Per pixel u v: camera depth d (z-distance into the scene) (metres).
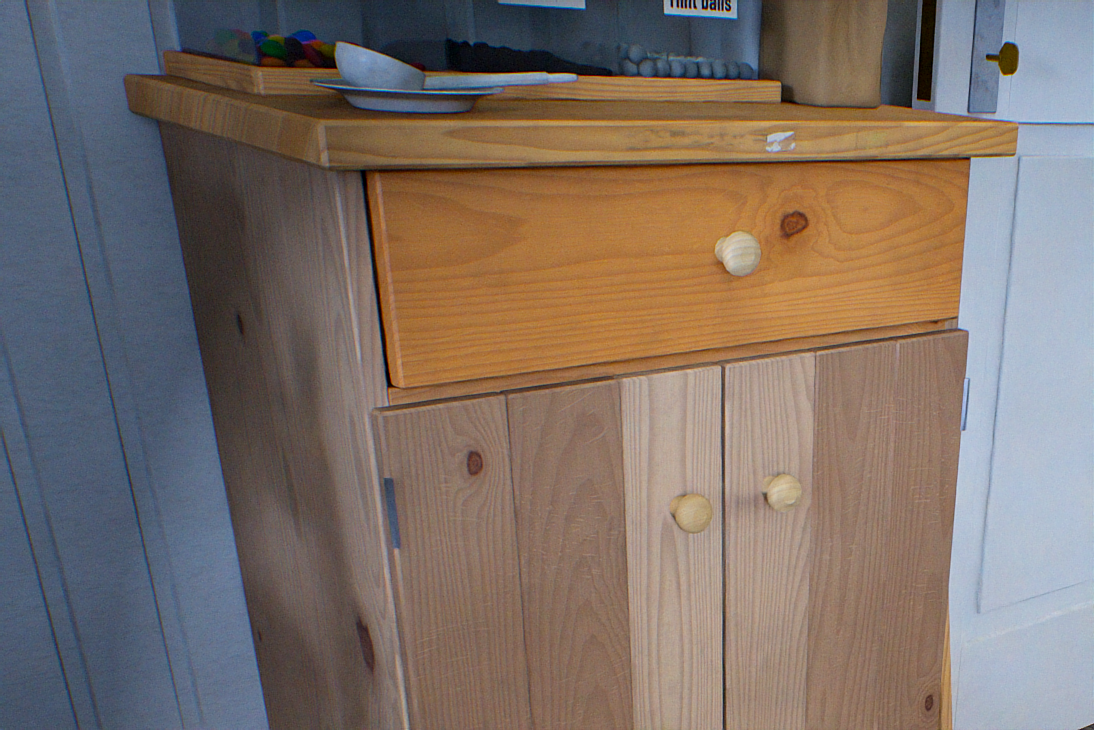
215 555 1.217
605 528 1.038
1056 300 1.623
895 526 1.266
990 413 1.631
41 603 1.132
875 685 1.333
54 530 1.118
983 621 1.776
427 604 0.956
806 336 1.106
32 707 1.158
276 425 1.035
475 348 0.909
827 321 1.115
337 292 0.870
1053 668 1.903
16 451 1.084
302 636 1.135
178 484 1.172
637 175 0.945
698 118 0.965
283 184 0.889
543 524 0.998
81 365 1.087
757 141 0.979
